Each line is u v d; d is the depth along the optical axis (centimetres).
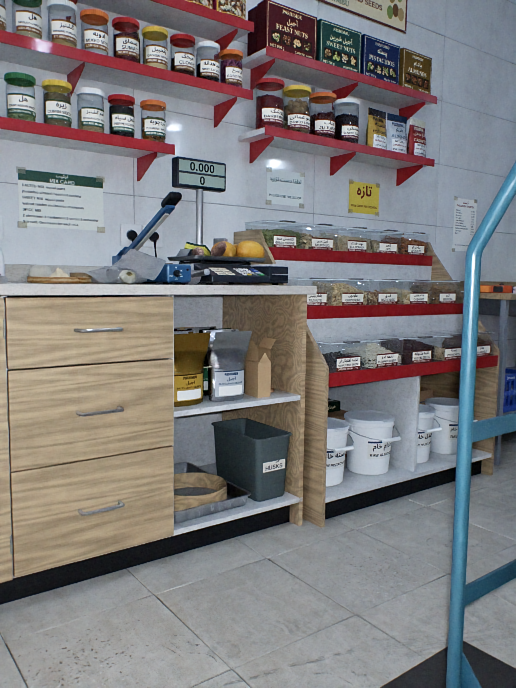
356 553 200.0
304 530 217.9
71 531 168.5
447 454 278.7
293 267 250.9
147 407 178.7
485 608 167.3
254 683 134.8
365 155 279.1
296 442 220.0
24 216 206.1
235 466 223.6
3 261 193.4
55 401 162.4
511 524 225.9
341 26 259.1
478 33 340.5
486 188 358.7
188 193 242.4
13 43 181.5
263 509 211.0
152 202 233.6
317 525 221.8
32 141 201.7
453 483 271.2
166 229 238.2
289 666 140.9
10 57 193.9
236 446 221.7
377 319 255.4
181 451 250.5
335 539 210.6
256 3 252.8
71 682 134.3
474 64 341.1
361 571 187.7
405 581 181.8
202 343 196.4
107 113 220.1
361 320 249.8
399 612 164.6
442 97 327.6
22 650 145.5
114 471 174.4
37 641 149.2
